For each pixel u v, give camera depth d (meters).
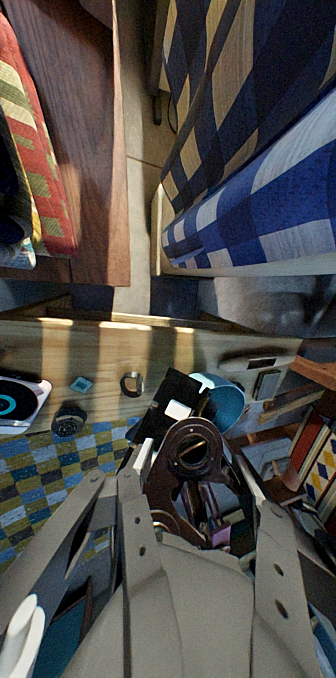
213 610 0.056
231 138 0.186
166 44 0.281
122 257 0.340
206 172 0.242
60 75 0.249
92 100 0.262
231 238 0.167
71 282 0.334
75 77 0.253
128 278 0.359
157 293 0.906
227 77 0.164
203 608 0.056
